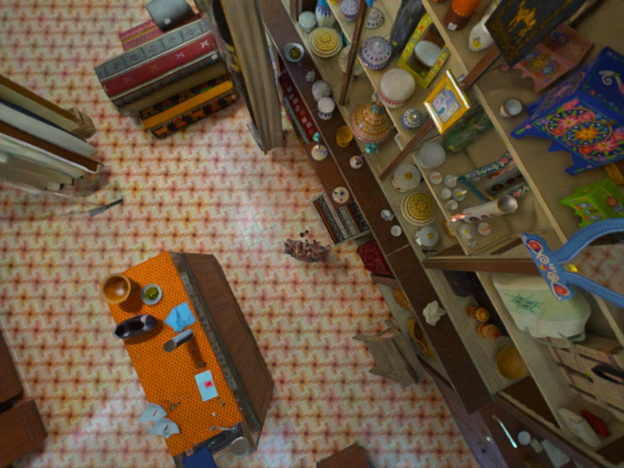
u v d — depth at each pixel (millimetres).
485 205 1025
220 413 1521
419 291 1602
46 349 2379
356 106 1551
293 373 2371
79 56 2637
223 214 2499
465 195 1187
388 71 1174
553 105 607
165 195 2513
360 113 1481
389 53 1178
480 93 747
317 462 2293
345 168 1670
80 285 2432
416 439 2325
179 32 2071
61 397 2342
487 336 1443
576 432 1066
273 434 2323
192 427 1514
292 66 1731
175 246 2469
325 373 2372
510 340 1539
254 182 2529
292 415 2338
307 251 2032
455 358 1567
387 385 2365
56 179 2003
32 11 2679
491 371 1523
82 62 2632
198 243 2473
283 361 2380
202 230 2484
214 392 1529
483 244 1167
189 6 2195
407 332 2320
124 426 2323
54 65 2628
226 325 1944
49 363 2368
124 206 2501
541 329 968
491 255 1031
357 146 1683
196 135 2569
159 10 2032
